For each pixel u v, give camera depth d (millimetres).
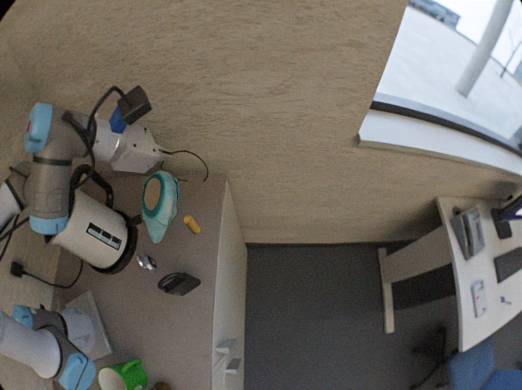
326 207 871
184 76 356
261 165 628
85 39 222
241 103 427
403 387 873
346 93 390
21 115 251
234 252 750
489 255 602
